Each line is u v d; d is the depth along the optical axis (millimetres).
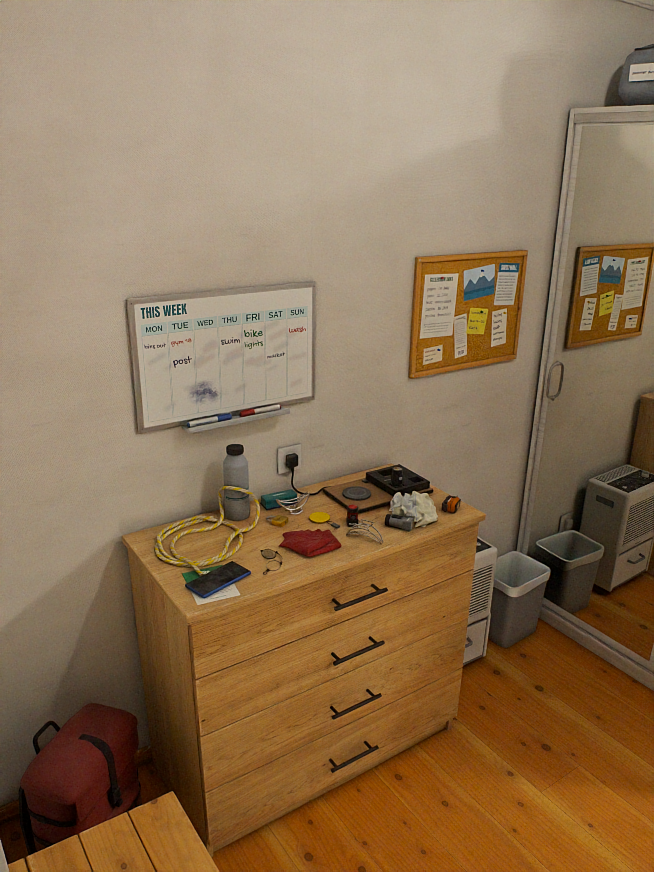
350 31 1836
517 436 2787
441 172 2158
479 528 2836
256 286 1924
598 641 2718
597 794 2124
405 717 2180
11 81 1438
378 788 2147
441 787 2152
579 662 2717
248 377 1988
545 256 2548
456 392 2507
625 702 2506
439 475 2596
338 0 1789
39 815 1659
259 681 1770
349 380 2213
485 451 2703
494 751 2291
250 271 1900
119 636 2031
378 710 2090
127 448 1860
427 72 2013
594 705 2493
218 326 1884
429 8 1948
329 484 2236
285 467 2168
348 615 1879
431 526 1983
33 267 1585
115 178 1624
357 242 2065
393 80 1958
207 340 1879
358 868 1889
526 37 2177
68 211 1589
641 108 2146
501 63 2154
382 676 2047
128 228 1679
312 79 1821
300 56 1781
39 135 1503
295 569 1762
